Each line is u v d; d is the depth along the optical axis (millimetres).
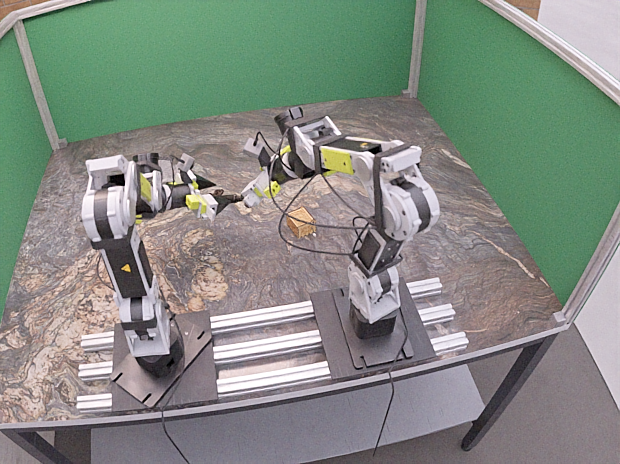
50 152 1592
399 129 1634
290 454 1475
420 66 1705
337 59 1657
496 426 1751
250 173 1465
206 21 1454
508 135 1215
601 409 1743
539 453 1642
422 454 1692
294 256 1217
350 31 1585
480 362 1973
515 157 1202
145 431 1522
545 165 1070
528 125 1108
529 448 1664
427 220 709
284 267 1191
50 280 1166
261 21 1497
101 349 1012
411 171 740
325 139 872
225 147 1570
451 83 1488
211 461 1453
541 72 998
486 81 1266
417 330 1008
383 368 945
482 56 1252
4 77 1199
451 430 1756
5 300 1110
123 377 919
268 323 1060
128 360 949
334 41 1603
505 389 1315
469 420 1534
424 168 1472
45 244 1263
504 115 1213
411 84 1757
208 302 1117
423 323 1049
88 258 1222
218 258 1216
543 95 1014
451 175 1447
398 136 1602
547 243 1115
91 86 1515
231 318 1049
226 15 1455
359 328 962
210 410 945
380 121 1672
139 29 1415
